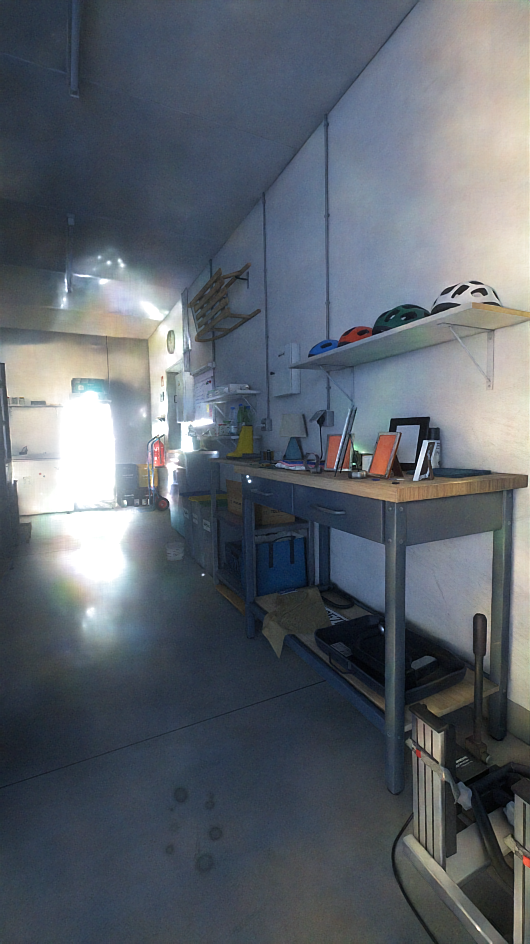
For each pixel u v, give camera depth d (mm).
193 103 2036
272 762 1308
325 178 2146
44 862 1013
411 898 917
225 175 2600
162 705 1600
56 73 1853
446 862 848
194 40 1714
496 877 885
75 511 6060
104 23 1636
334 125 2085
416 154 1631
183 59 1798
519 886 636
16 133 2208
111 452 6087
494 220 1359
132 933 863
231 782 1236
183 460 3859
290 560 2432
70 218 2989
